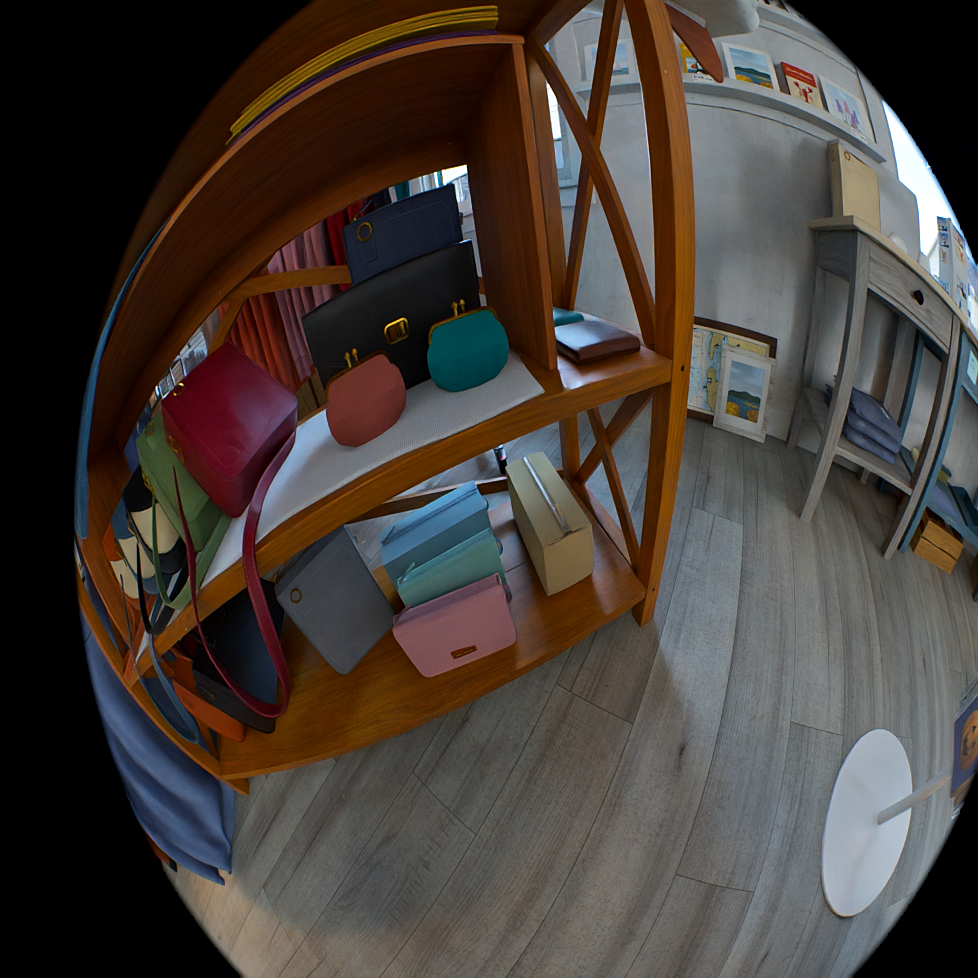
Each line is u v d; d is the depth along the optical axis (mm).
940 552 391
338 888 291
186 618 164
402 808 441
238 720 334
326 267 343
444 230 332
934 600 364
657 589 599
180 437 166
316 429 381
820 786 314
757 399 996
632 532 595
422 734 549
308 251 465
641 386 333
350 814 415
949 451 362
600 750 502
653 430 418
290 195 208
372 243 295
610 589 591
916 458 507
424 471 268
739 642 580
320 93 71
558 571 555
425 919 292
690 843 353
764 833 312
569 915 307
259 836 293
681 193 221
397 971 194
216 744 340
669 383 353
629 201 897
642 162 769
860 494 772
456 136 307
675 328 310
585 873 357
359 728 443
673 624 647
